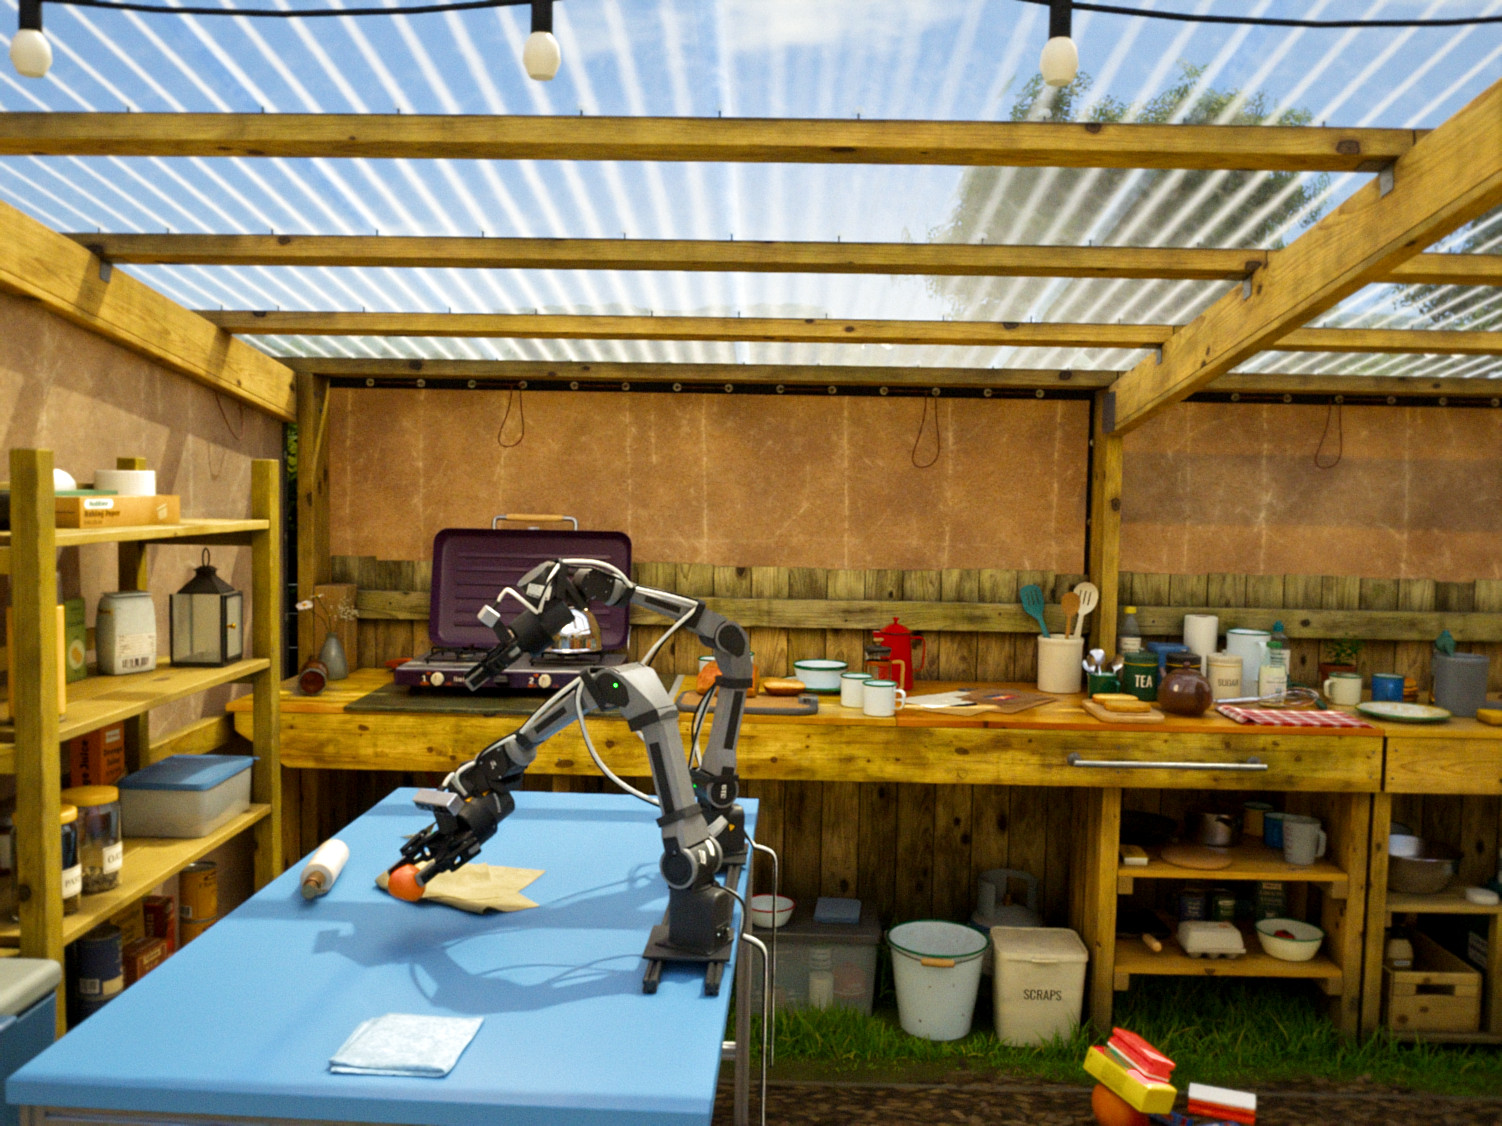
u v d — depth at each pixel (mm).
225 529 2469
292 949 1881
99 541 2005
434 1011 1672
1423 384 3637
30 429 2475
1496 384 3632
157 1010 1655
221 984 1745
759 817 3913
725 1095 3057
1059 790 3887
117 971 2265
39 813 1858
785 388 3854
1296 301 2339
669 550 3899
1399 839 3554
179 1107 1446
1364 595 3827
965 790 3894
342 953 1869
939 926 3590
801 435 3871
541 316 3176
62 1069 1484
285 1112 1440
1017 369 3660
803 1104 3019
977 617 3816
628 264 2602
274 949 1879
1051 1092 3099
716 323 3166
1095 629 3760
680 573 3869
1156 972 3288
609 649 3727
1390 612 3788
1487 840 3869
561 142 1981
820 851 3919
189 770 2560
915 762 3219
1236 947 3335
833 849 3914
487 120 1985
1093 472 3833
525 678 3372
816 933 3482
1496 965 3284
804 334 3159
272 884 2178
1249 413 3834
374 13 1432
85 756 2466
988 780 3218
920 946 3584
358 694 3428
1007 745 3211
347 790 3794
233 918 2007
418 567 3886
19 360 2430
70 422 2614
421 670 3374
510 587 3804
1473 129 1743
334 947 1893
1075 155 1985
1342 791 3201
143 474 2535
